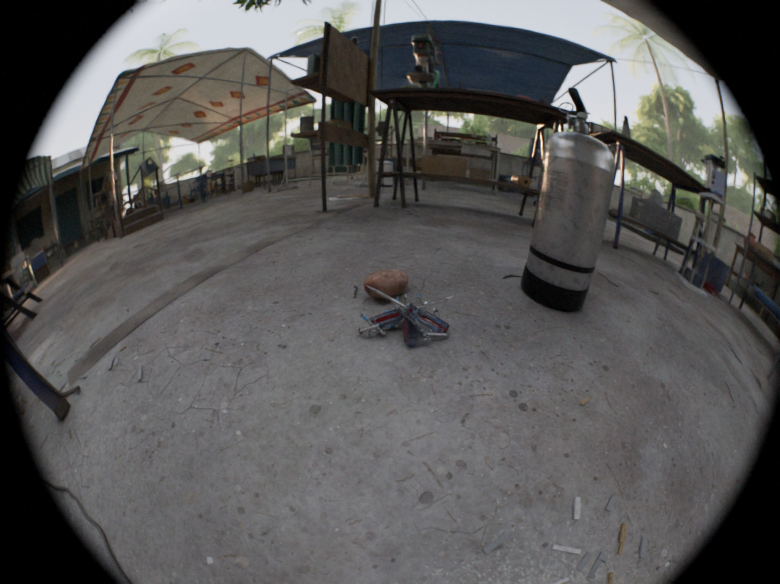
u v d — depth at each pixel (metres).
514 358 0.365
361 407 0.288
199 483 0.158
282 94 4.668
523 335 0.417
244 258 0.742
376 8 1.039
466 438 0.248
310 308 0.482
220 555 0.096
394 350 0.384
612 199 4.905
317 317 0.455
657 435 0.180
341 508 0.175
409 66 3.654
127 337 0.335
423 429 0.262
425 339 0.390
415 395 0.307
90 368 0.221
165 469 0.153
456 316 0.470
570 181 0.366
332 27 0.825
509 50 2.520
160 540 0.073
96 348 0.265
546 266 0.477
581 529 0.120
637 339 0.386
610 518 0.116
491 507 0.172
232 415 0.251
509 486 0.189
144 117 2.760
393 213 1.384
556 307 0.487
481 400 0.297
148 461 0.149
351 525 0.160
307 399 0.292
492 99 1.010
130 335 0.343
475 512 0.169
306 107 18.305
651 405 0.230
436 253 0.782
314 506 0.173
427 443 0.245
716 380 0.199
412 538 0.150
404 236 0.945
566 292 0.462
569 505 0.151
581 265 0.427
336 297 0.522
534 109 0.963
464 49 2.874
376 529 0.158
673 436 0.163
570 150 0.337
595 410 0.255
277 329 0.417
